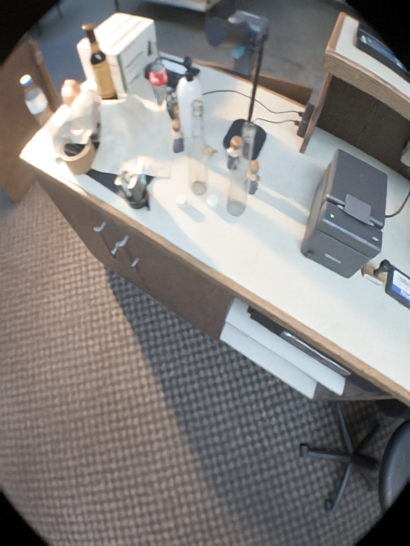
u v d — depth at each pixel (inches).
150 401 46.70
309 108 27.02
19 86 49.61
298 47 88.47
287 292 22.39
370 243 18.05
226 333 46.44
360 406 45.85
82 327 51.49
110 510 40.09
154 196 26.01
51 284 54.78
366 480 38.51
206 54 85.15
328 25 98.17
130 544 38.16
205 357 49.48
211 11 98.47
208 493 41.36
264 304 22.01
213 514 40.15
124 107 27.00
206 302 31.17
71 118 26.76
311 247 21.79
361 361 20.24
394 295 21.60
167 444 44.16
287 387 47.46
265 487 41.56
